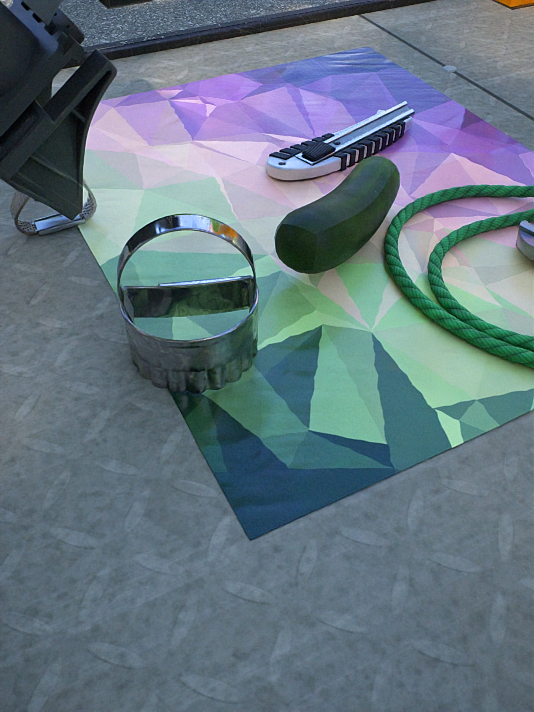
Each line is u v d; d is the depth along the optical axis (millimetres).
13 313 456
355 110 668
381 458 375
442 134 636
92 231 522
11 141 426
